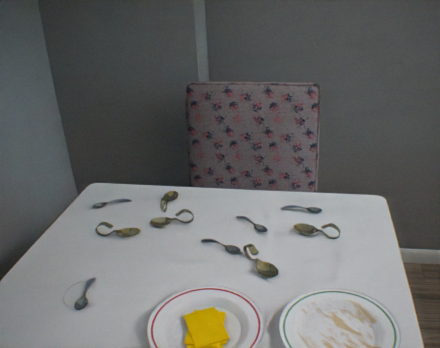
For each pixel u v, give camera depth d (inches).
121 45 65.74
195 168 65.05
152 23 63.28
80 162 77.19
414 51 64.34
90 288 35.43
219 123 61.65
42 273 37.43
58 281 36.38
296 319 30.33
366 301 31.22
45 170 69.94
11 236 61.67
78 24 65.45
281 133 60.04
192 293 33.26
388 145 72.02
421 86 66.51
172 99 68.25
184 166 73.37
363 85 68.34
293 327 29.62
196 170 65.12
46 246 41.17
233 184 64.34
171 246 40.28
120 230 42.36
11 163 61.23
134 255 39.30
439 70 64.81
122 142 73.59
